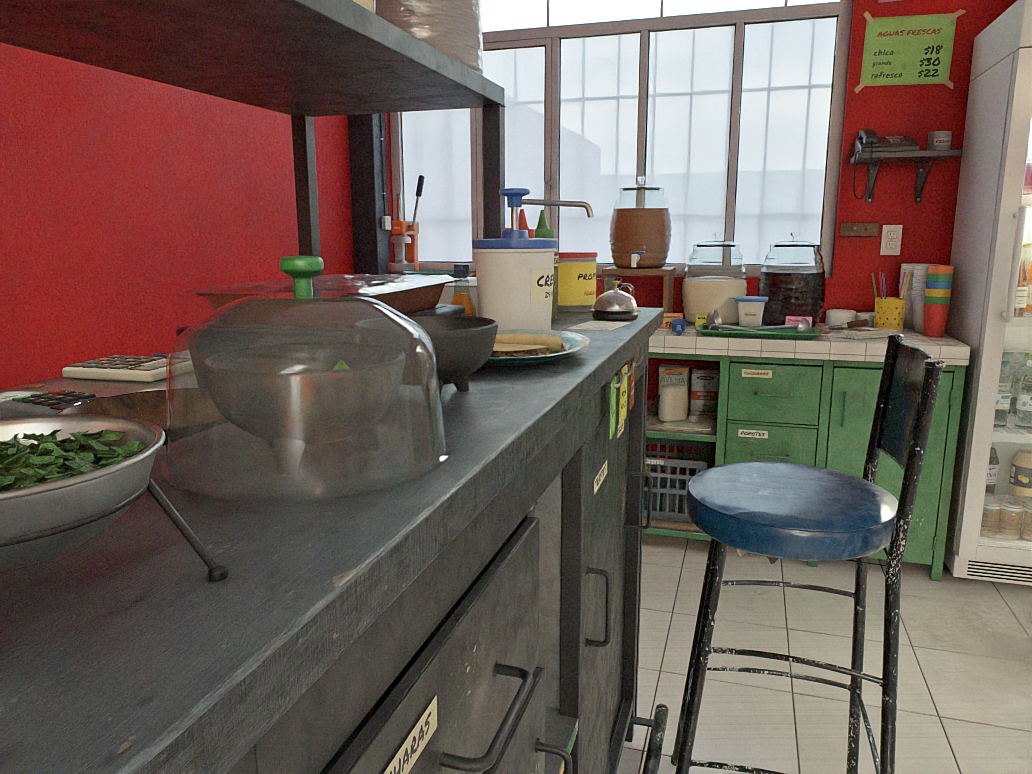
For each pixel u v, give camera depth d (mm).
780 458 2660
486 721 638
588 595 1181
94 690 272
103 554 388
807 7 2934
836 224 3009
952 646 2208
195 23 821
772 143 3083
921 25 2787
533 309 1159
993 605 2449
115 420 371
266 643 303
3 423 367
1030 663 2120
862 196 2748
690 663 1633
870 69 2862
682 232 3253
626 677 1769
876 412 1429
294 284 529
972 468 2472
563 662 1113
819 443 2647
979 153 2561
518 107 3343
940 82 2803
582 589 1094
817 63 2981
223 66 1033
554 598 1113
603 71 3225
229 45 918
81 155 2188
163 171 2465
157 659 292
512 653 703
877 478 2609
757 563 2766
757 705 1937
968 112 2725
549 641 1129
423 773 509
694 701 1326
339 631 352
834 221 3048
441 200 3548
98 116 2230
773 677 2059
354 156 3422
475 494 525
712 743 1795
